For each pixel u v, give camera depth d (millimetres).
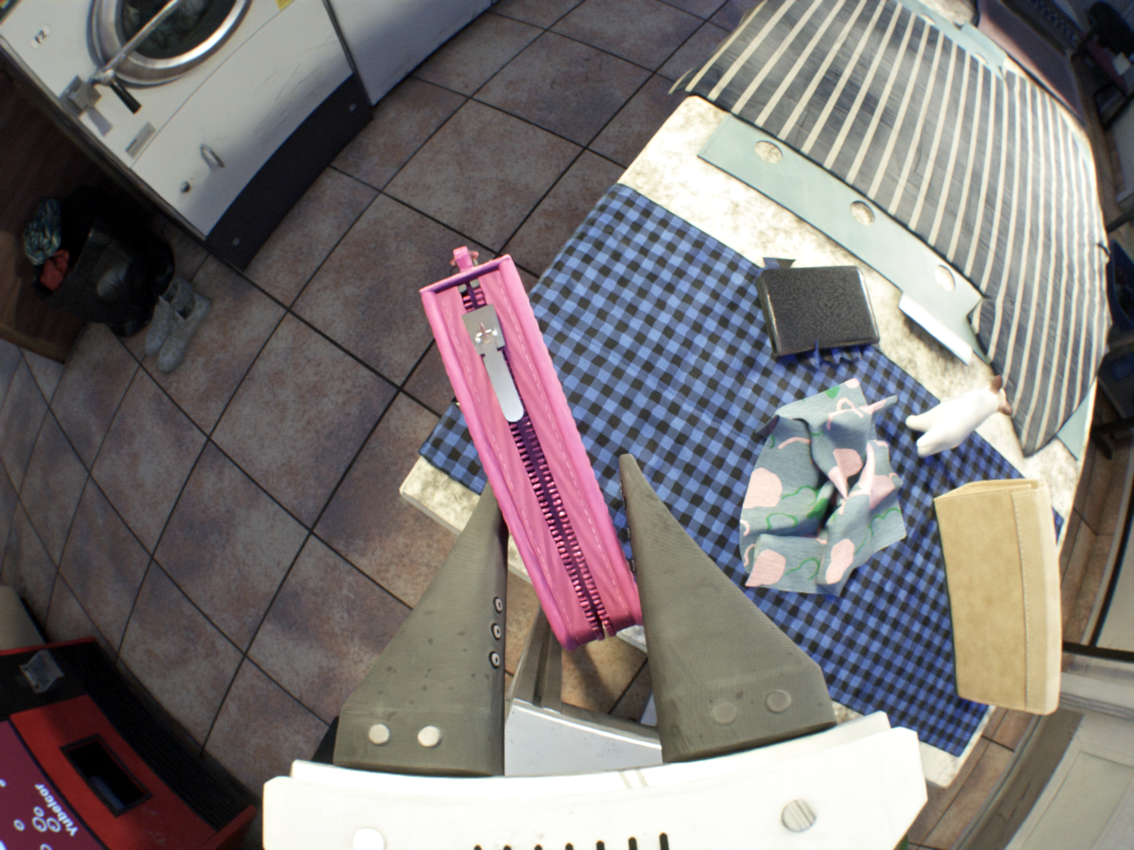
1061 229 479
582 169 1449
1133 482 1012
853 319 429
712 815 61
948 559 396
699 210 460
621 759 355
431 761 76
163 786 807
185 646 1167
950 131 493
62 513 1210
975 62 536
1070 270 466
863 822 54
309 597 1217
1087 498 1312
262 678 1167
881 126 484
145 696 1121
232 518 1245
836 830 55
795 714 76
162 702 1123
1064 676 1097
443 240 1397
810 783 62
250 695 1155
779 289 430
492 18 1580
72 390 1291
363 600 1223
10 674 603
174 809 764
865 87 496
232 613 1196
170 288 1299
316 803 64
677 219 456
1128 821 429
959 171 480
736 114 478
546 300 438
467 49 1544
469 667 92
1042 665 273
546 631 684
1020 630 303
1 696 515
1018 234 469
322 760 1127
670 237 452
